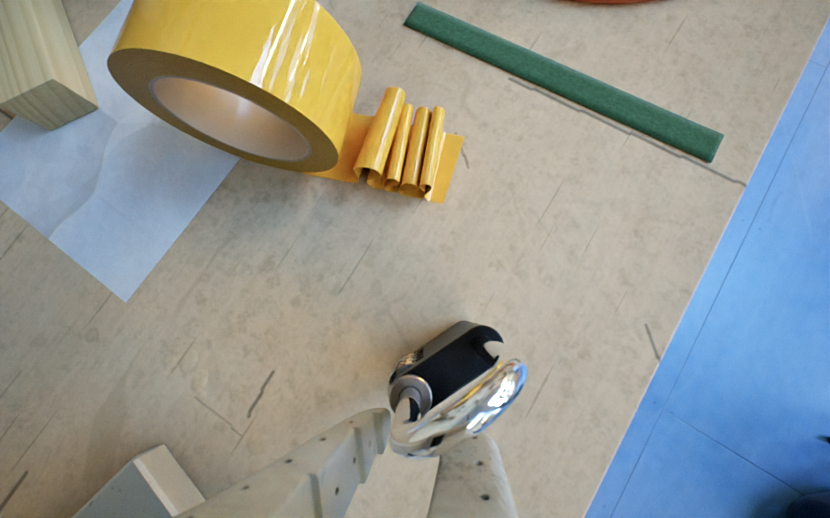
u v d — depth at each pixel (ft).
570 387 0.496
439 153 0.574
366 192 0.571
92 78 0.644
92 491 0.508
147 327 0.549
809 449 3.004
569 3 0.616
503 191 0.557
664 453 3.063
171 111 0.460
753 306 3.251
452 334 0.412
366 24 0.633
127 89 0.423
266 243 0.564
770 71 0.569
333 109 0.416
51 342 0.554
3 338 0.560
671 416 3.116
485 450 0.236
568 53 0.597
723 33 0.587
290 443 0.504
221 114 0.525
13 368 0.550
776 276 3.289
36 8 0.594
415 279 0.539
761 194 3.444
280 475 0.227
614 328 0.508
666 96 0.572
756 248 3.348
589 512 3.012
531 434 0.488
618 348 0.502
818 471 2.969
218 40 0.329
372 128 0.494
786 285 3.268
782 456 3.006
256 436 0.509
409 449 0.201
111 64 0.371
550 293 0.523
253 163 0.593
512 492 0.475
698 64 0.579
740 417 3.082
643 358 0.498
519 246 0.539
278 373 0.524
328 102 0.405
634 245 0.529
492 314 0.522
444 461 0.227
